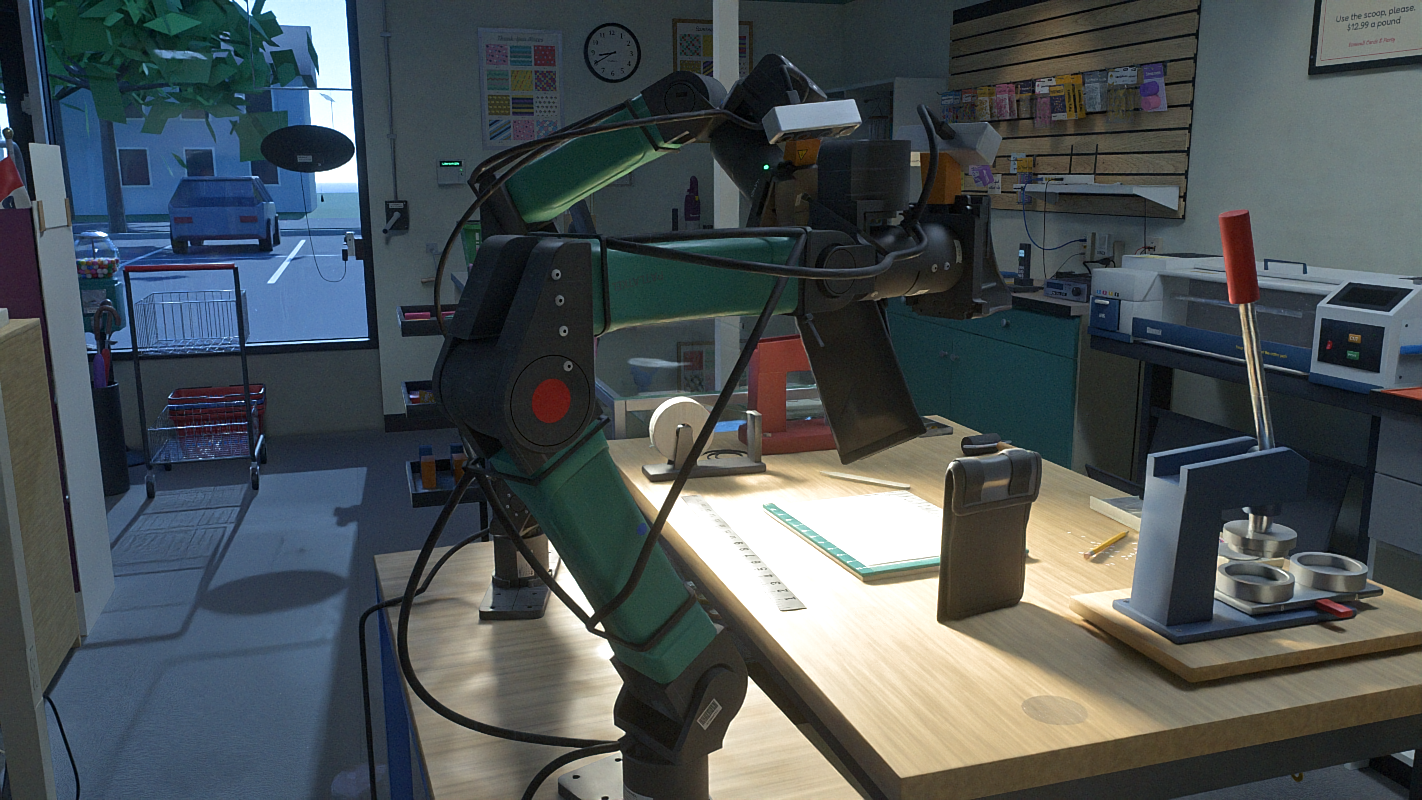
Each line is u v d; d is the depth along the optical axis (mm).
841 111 1028
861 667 1084
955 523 1167
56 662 3091
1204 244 3802
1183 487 1074
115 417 4897
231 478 5190
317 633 3430
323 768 2650
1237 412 3708
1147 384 3596
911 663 1092
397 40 5742
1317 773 2603
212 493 4946
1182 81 3838
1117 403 3930
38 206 3191
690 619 773
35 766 2106
